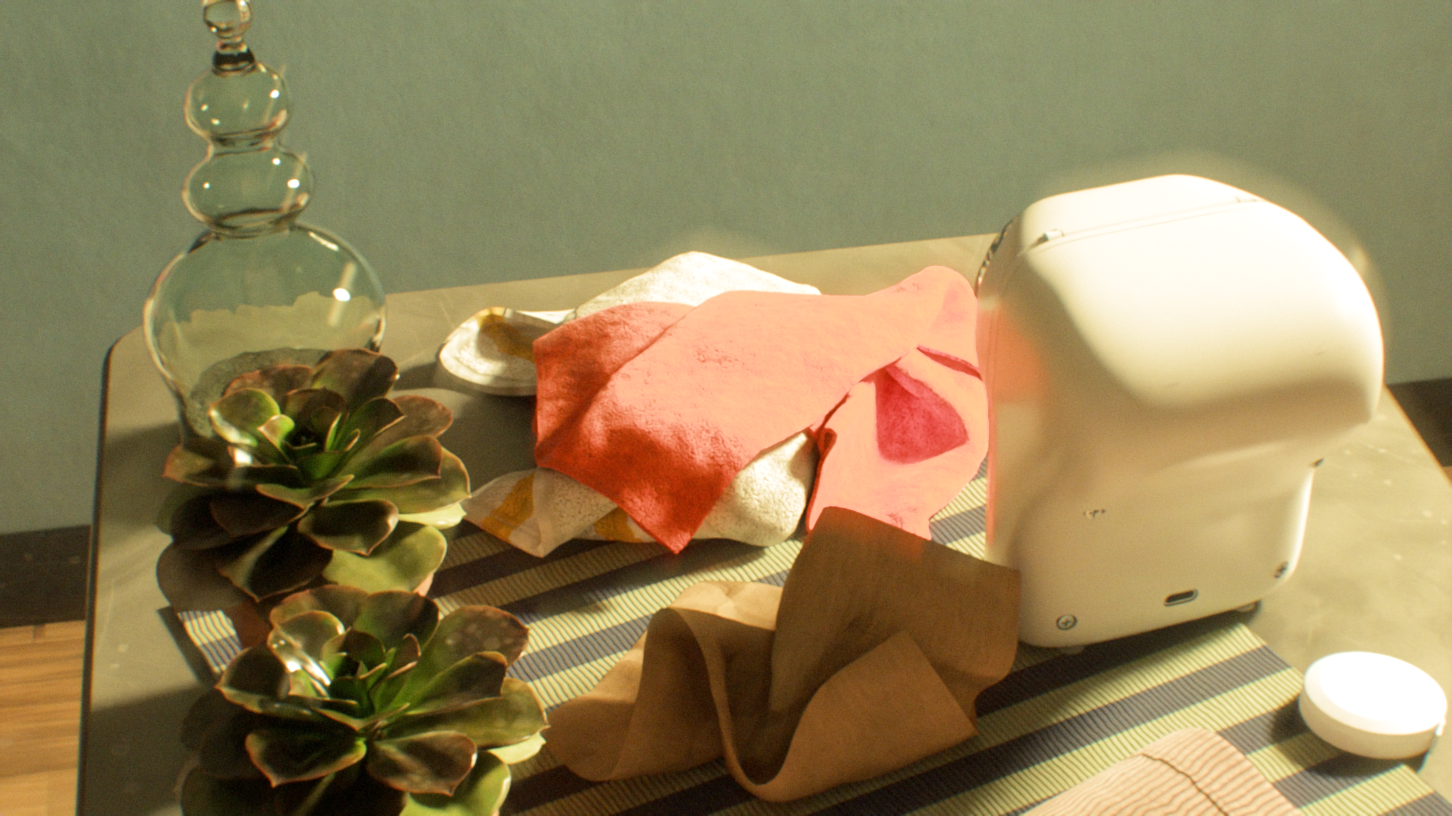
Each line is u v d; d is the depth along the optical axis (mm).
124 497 1127
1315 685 975
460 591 1060
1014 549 988
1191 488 952
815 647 940
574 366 1139
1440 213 2579
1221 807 925
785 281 1223
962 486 1105
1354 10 2451
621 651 1026
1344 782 950
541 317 1199
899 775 961
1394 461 1127
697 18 2354
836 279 1266
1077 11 2408
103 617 1056
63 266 2379
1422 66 2492
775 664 945
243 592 926
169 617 1055
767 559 1074
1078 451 924
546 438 1109
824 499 1090
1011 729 981
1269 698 992
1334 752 964
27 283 2381
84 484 2496
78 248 2372
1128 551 986
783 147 2432
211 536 936
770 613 1030
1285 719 981
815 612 943
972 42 2408
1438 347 2659
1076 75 2441
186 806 831
